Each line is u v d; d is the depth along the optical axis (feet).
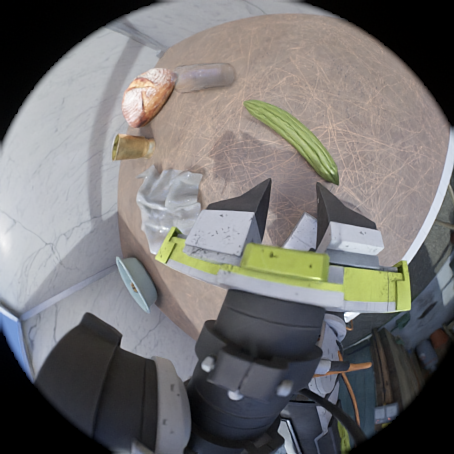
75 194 0.918
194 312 1.374
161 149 0.866
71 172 0.706
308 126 0.394
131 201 1.373
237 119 0.538
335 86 0.194
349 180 0.391
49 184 0.445
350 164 0.361
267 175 0.588
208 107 0.571
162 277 1.469
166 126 0.769
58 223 0.769
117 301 1.761
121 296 1.897
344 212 0.194
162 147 0.854
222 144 0.634
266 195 0.333
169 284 1.430
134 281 1.336
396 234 0.289
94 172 1.064
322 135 0.380
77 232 1.168
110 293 1.787
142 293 1.417
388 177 0.253
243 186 0.665
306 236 0.532
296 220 0.588
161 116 0.759
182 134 0.728
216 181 0.730
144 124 0.818
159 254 0.318
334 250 0.187
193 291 1.201
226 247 0.228
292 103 0.370
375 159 0.269
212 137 0.644
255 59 0.276
